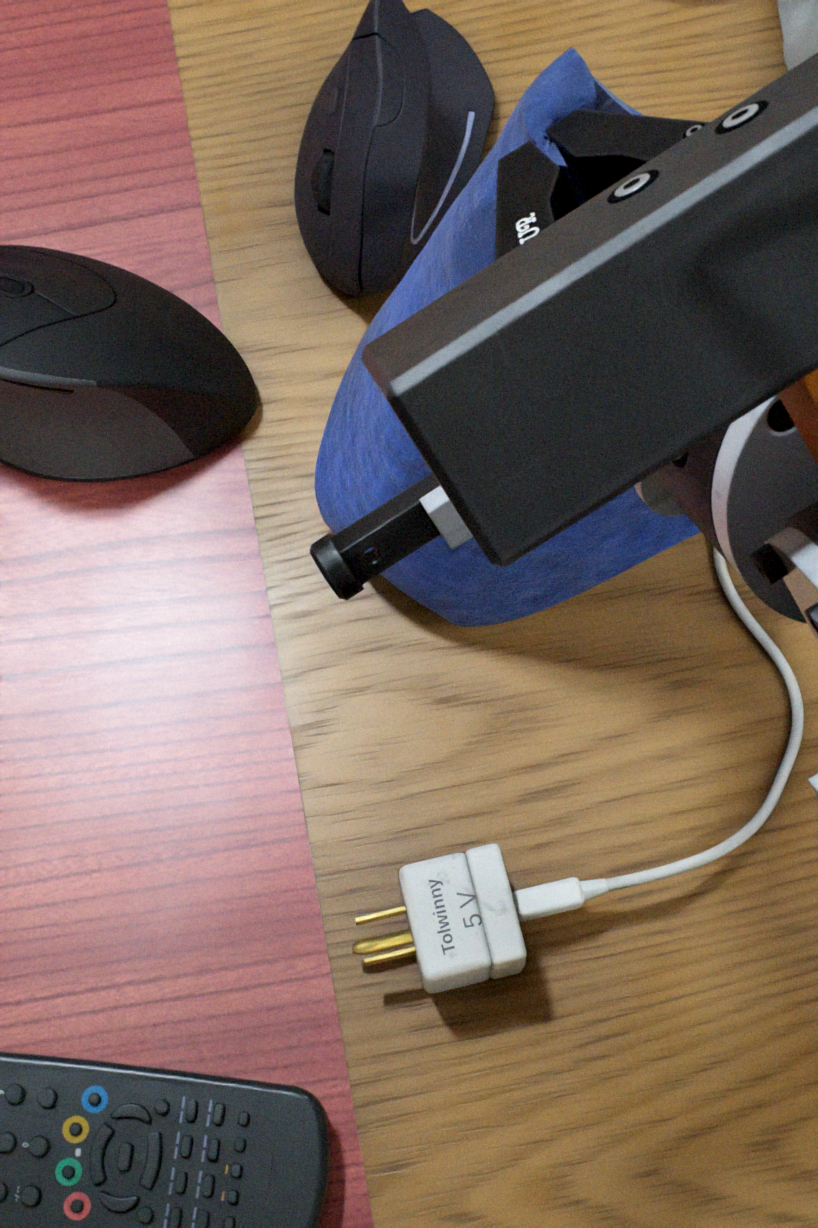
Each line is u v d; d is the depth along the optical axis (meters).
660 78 0.700
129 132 0.697
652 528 0.593
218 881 0.612
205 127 0.697
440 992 0.601
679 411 0.250
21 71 0.705
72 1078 0.575
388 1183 0.584
